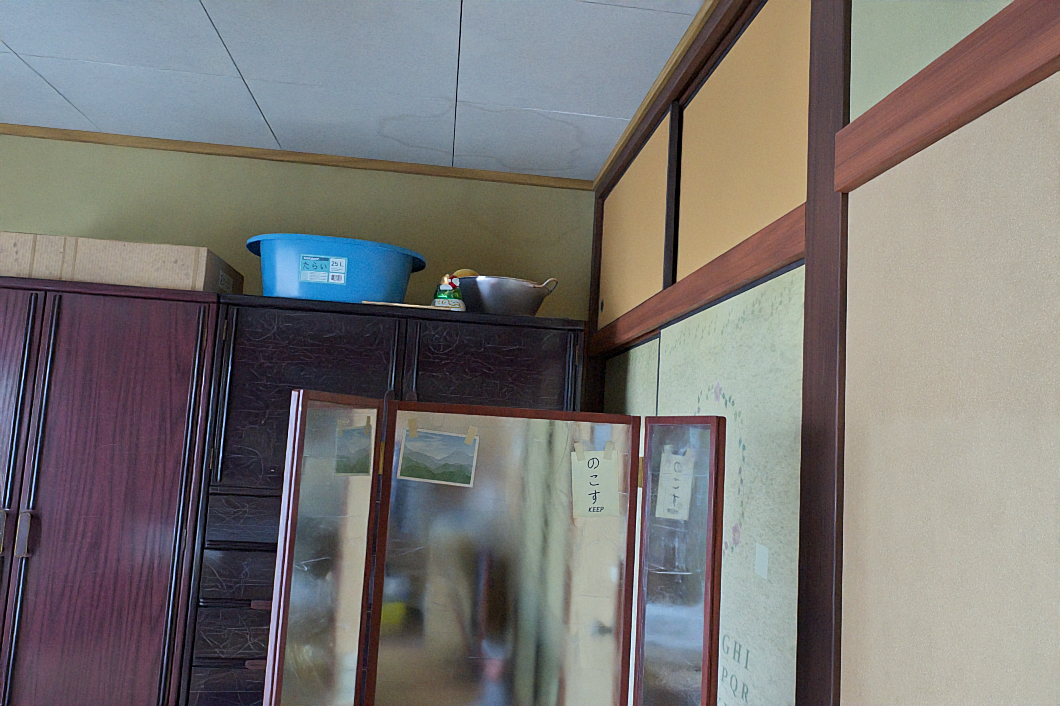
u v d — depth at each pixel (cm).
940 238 87.7
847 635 101.1
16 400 211.4
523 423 112.5
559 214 296.6
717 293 155.6
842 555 103.6
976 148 82.8
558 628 110.2
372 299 234.7
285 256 231.0
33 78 235.3
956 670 80.0
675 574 103.0
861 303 103.5
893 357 95.2
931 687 83.8
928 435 87.4
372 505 107.6
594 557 111.8
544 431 112.7
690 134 201.2
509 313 250.6
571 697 109.5
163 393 217.1
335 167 288.1
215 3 186.6
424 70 214.8
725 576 146.7
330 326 224.3
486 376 228.3
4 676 204.7
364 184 288.8
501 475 111.4
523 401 228.9
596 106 231.6
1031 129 75.0
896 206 96.9
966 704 78.2
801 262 124.3
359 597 105.4
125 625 210.0
